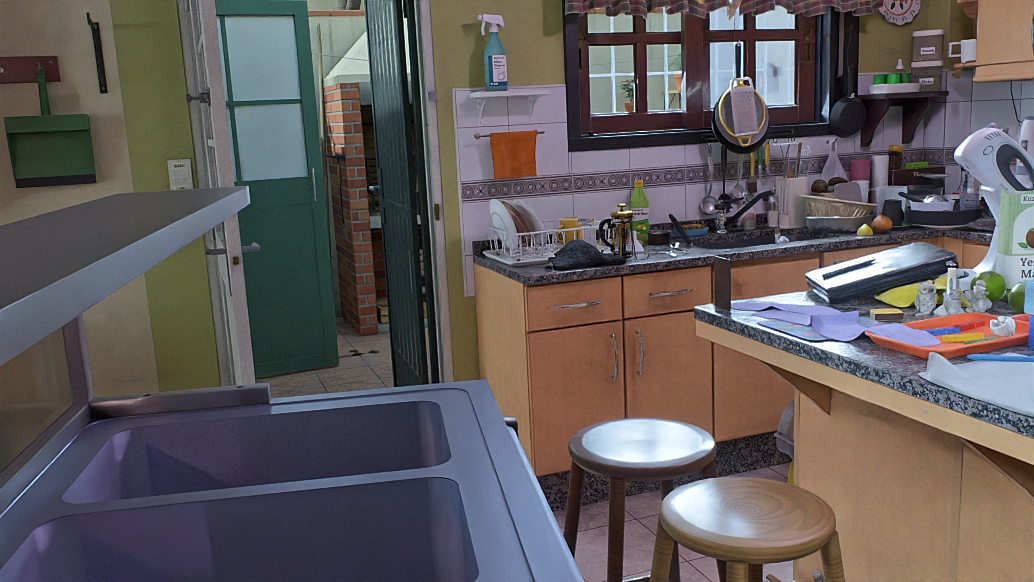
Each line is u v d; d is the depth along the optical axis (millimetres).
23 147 2842
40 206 2901
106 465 1405
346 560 1216
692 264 3117
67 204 2928
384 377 4965
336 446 1539
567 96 3452
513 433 1556
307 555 1207
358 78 5674
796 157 3740
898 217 3521
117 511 1158
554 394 3033
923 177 3932
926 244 2225
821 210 3560
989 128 2131
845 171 3976
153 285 3058
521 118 3413
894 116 4020
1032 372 1516
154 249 860
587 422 3094
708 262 3138
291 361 5108
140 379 3092
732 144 3632
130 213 1089
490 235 3331
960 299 1999
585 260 3018
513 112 3398
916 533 1930
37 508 1172
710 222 3751
